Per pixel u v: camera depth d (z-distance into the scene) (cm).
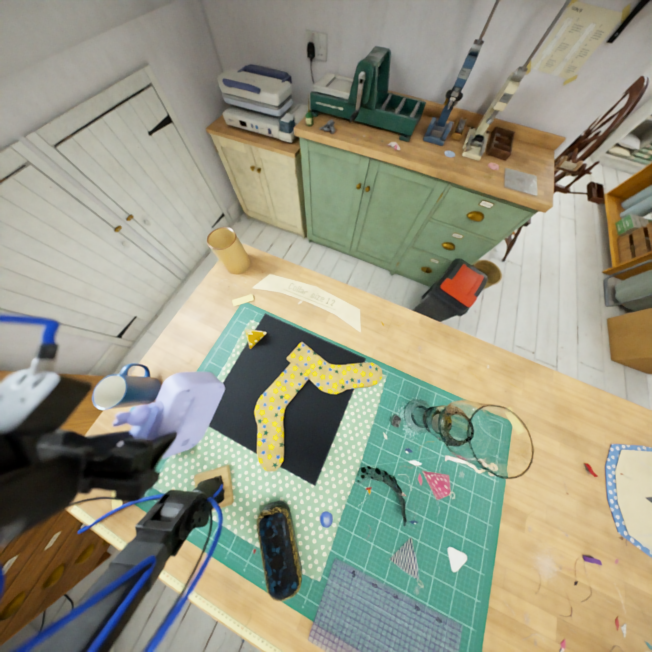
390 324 51.8
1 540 10.4
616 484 39.5
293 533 34.6
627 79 68.8
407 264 146.4
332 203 127.1
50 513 12.5
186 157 122.6
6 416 11.2
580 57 69.2
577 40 66.7
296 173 120.3
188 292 158.1
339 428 42.9
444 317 120.5
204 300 53.5
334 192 119.2
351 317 52.2
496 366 48.4
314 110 98.9
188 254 154.6
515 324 152.8
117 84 83.5
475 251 112.8
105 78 80.5
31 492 11.5
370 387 46.0
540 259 175.3
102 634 15.3
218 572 34.5
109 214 100.1
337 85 91.3
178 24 93.4
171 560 35.0
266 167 125.2
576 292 163.8
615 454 41.6
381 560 35.2
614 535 36.9
